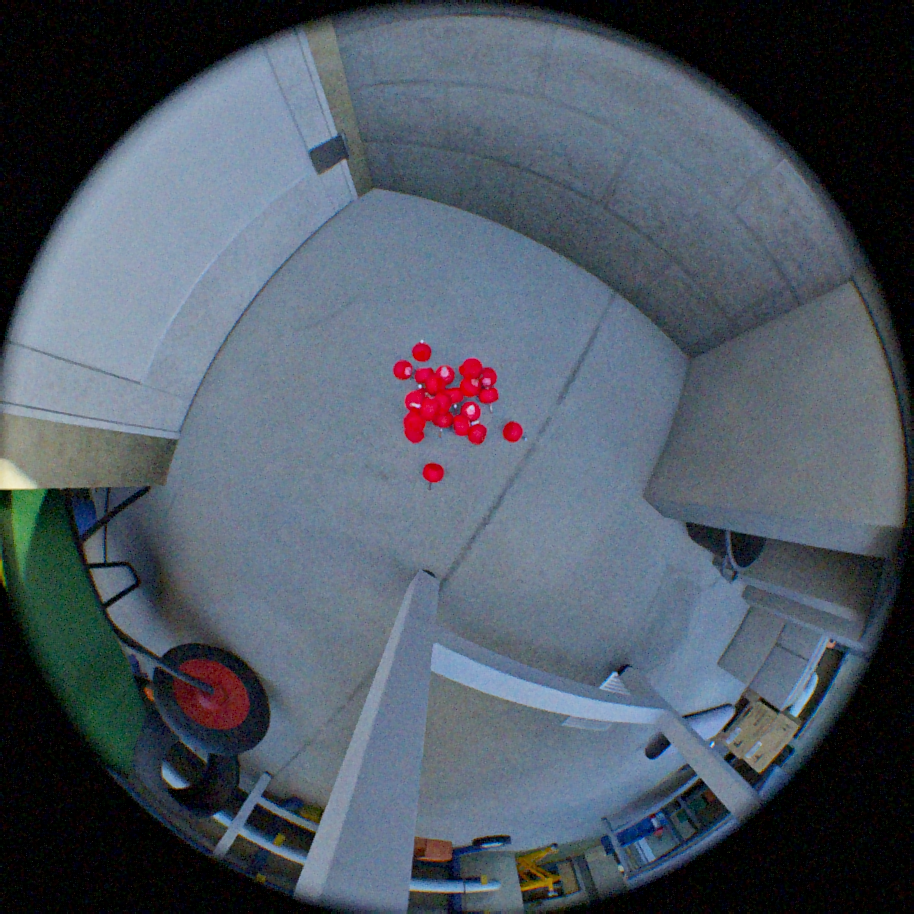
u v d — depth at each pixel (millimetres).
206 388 511
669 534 504
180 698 213
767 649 295
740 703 462
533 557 502
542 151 259
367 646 492
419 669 216
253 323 518
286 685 482
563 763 472
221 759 345
